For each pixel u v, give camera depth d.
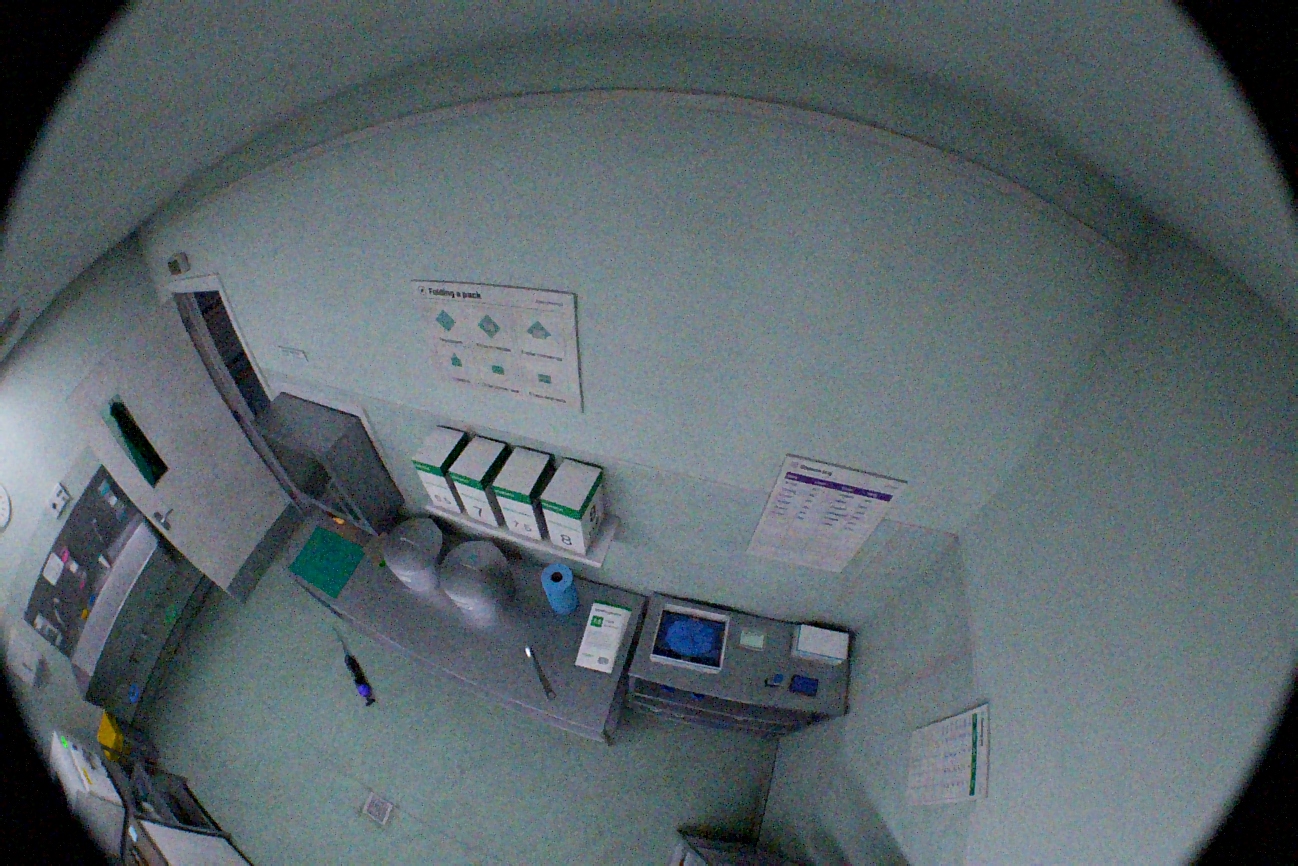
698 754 1.775
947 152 0.400
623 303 0.749
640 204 0.610
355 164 0.628
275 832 0.939
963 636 0.748
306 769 1.333
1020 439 0.677
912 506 0.896
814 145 0.475
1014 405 0.635
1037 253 0.442
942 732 0.656
